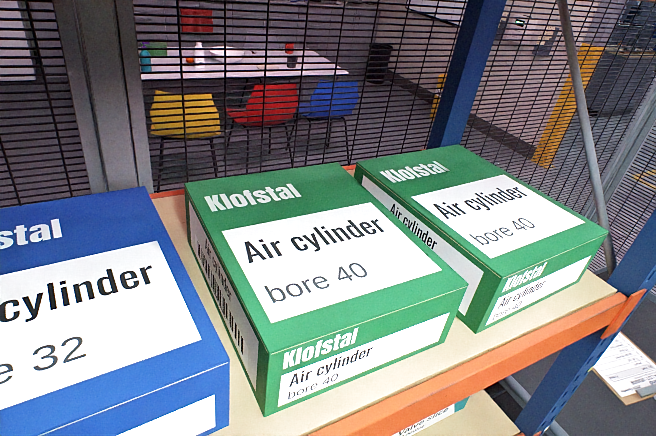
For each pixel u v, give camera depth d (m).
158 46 3.406
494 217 0.609
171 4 4.888
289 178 0.626
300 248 0.495
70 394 0.317
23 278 0.404
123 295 0.402
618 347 1.344
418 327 0.480
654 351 1.355
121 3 0.630
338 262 0.483
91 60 0.642
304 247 0.497
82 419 0.307
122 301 0.396
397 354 0.491
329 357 0.423
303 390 0.434
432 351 0.523
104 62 0.651
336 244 0.510
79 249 0.446
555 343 0.597
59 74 0.652
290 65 3.670
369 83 6.156
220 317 0.524
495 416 0.913
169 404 0.350
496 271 0.507
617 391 1.202
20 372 0.326
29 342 0.349
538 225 0.607
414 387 0.479
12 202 2.844
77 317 0.375
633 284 0.653
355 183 0.639
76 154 3.462
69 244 0.450
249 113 3.105
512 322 0.582
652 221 0.616
